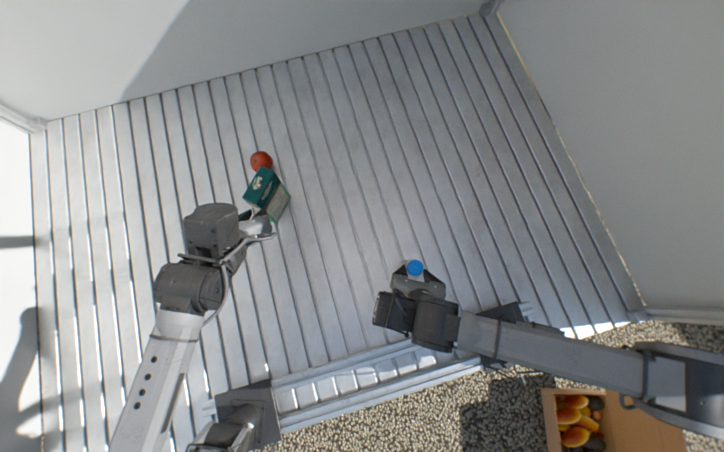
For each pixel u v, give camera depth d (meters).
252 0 0.758
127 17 0.713
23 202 0.841
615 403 1.345
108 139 0.907
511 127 0.897
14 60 0.732
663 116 0.618
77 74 0.811
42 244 0.835
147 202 0.859
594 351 0.343
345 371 0.720
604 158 0.771
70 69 0.792
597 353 0.342
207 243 0.406
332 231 0.831
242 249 0.484
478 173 0.864
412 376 0.725
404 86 0.935
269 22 0.827
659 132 0.633
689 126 0.580
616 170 0.749
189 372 0.753
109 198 0.863
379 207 0.845
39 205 0.862
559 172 0.868
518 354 0.370
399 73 0.946
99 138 0.922
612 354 0.337
